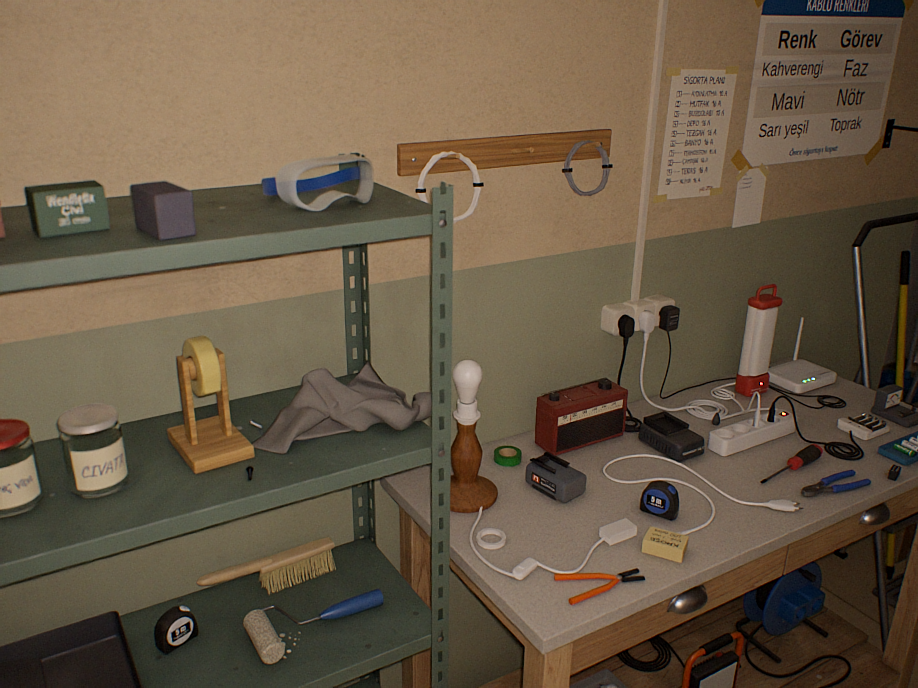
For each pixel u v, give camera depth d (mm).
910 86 2337
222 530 1657
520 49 1646
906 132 2398
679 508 1693
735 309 2261
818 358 2546
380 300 1670
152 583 1614
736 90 1990
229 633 1551
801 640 2342
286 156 1472
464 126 1638
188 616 1513
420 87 1562
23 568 1109
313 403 1431
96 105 1289
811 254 2355
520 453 1857
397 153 1578
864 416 2059
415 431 1456
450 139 1632
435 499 1446
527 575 1485
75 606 1547
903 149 2418
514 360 1908
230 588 1671
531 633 1362
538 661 1420
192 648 1513
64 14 1227
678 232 2048
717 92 1958
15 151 1252
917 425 2052
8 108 1229
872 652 2329
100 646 1510
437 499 1449
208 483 1288
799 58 2066
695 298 2161
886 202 2461
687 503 1711
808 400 2177
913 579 2145
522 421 1985
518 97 1680
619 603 1418
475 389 1617
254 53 1385
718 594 1650
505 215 1760
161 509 1219
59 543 1139
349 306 1631
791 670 2234
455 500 1674
